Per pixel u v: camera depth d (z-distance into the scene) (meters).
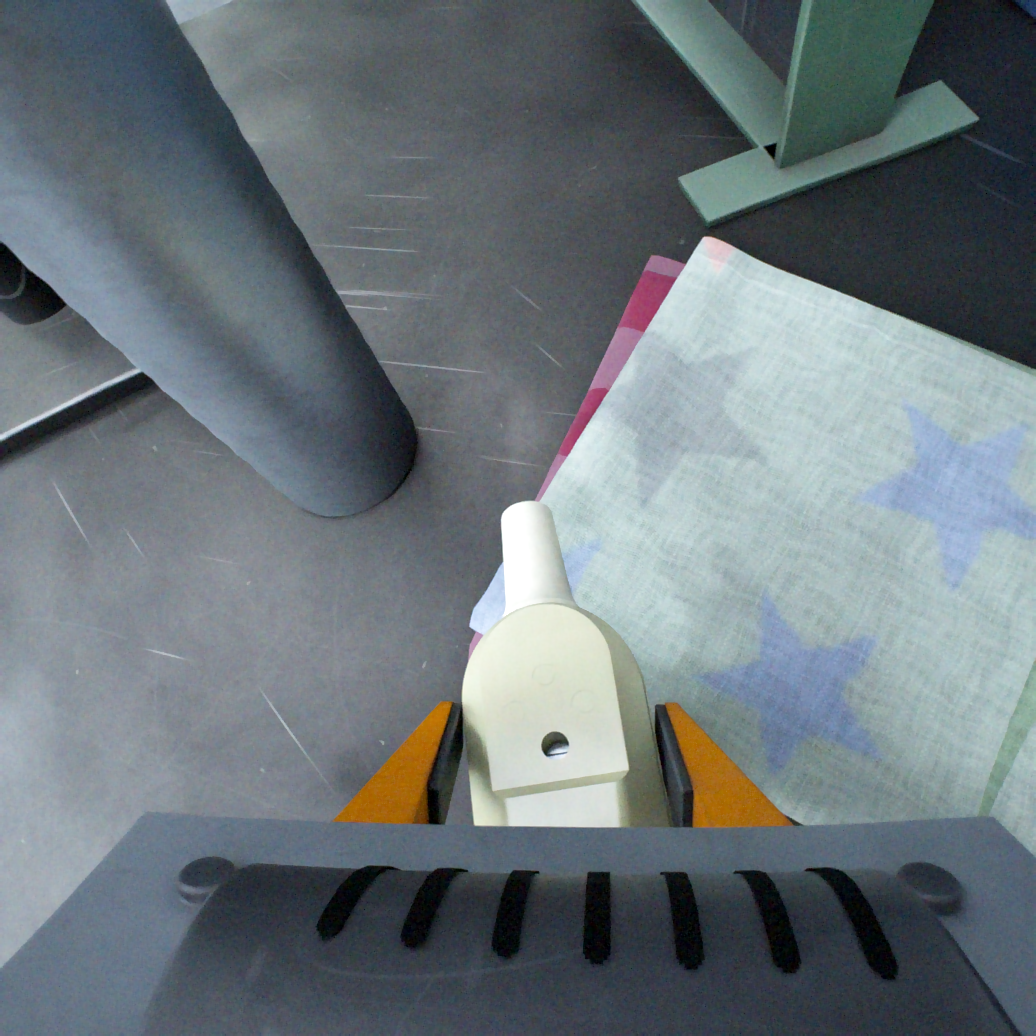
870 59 0.219
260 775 0.211
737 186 0.253
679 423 0.217
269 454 0.193
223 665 0.226
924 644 0.185
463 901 0.050
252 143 0.312
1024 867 0.071
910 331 0.217
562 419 0.236
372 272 0.272
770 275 0.233
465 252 0.268
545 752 0.140
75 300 0.135
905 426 0.207
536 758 0.134
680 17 0.291
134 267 0.125
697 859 0.076
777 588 0.197
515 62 0.302
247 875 0.054
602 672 0.140
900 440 0.205
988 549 0.190
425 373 0.252
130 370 0.263
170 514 0.249
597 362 0.242
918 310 0.228
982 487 0.196
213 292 0.139
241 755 0.214
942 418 0.205
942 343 0.214
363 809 0.113
